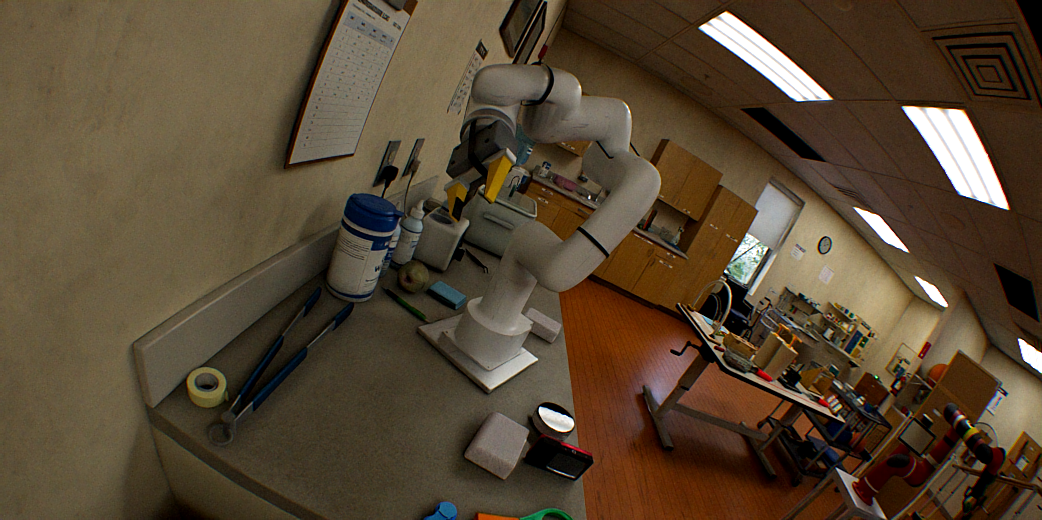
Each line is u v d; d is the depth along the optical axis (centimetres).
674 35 293.4
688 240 489.2
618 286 491.9
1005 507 161.8
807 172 425.1
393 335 69.7
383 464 44.0
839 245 508.7
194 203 32.1
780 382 213.8
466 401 62.8
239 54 28.2
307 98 42.8
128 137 19.6
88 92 13.8
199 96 26.0
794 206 504.8
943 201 192.2
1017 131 68.7
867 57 139.5
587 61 448.8
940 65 92.7
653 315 486.3
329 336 60.6
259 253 50.9
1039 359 165.1
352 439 45.1
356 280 70.2
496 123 46.3
